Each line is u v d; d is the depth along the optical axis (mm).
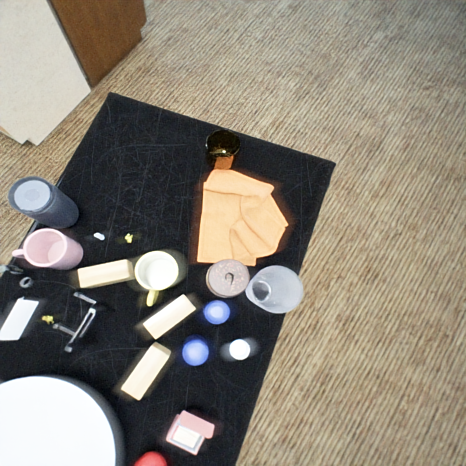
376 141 1604
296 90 1671
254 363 618
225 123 1606
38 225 681
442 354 1341
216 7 1803
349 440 1246
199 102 1634
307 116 1631
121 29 1551
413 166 1573
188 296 651
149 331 576
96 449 485
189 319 639
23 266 655
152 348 566
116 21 1491
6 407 496
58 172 1509
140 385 550
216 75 1681
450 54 1764
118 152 731
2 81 1185
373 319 1371
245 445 1231
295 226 695
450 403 1292
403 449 1243
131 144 738
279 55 1728
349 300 1390
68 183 707
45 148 1540
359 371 1314
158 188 712
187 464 572
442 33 1802
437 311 1388
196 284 658
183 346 566
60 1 1189
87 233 679
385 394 1293
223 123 1606
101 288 650
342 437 1248
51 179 1499
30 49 1203
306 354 1325
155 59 1697
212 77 1677
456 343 1355
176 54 1709
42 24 1183
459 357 1340
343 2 1841
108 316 636
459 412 1284
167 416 592
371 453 1236
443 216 1507
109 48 1560
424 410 1282
